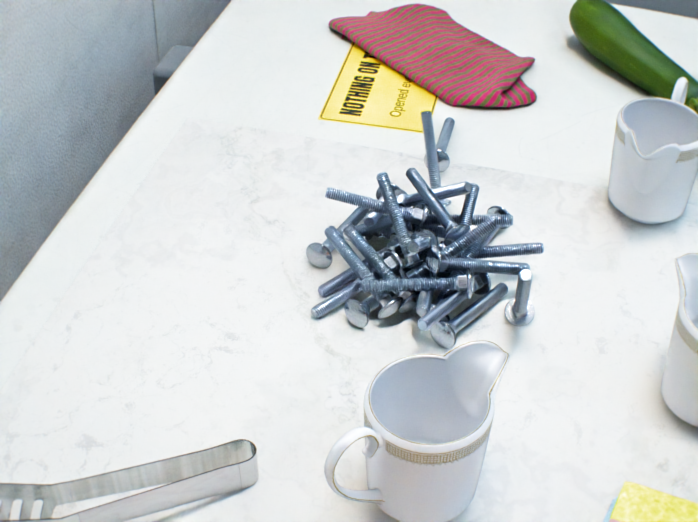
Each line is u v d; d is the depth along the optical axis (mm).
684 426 687
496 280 796
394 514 618
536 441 679
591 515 633
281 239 830
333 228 772
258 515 634
